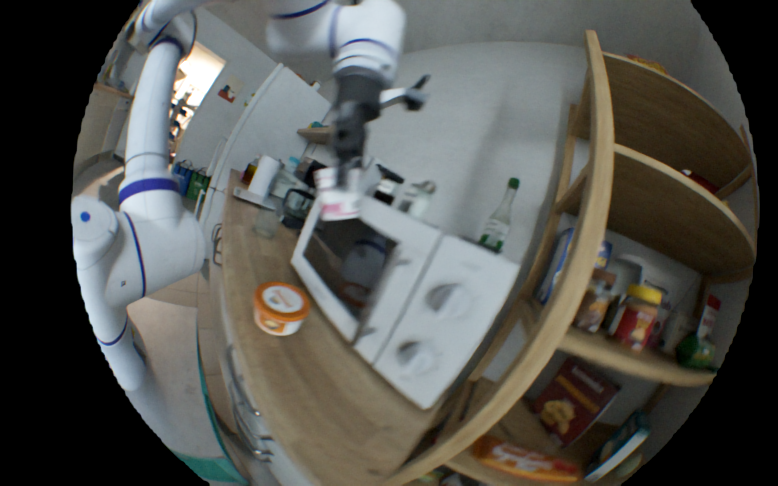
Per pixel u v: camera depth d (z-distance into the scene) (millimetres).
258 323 188
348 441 93
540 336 164
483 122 707
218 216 973
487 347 434
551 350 150
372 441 103
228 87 1475
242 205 554
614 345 140
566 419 164
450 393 440
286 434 69
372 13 178
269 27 145
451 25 853
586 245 170
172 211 160
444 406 390
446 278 221
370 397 171
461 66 889
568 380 239
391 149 915
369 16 178
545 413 220
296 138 1354
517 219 541
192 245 198
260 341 164
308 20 148
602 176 177
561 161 512
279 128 1198
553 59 614
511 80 700
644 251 292
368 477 54
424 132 845
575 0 324
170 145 1461
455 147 736
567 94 547
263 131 1099
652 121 213
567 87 552
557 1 390
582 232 177
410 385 189
